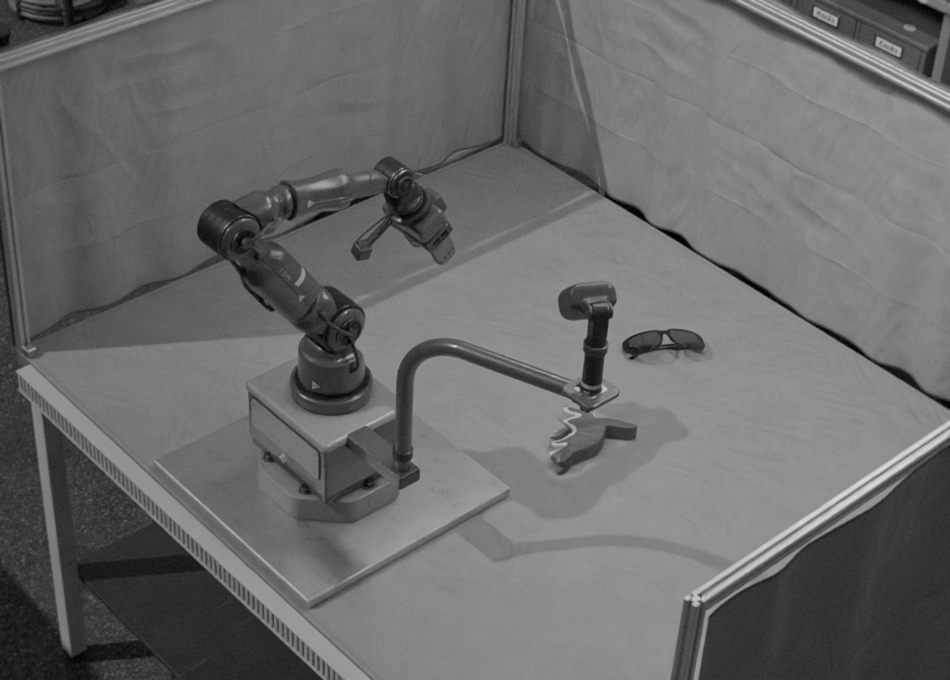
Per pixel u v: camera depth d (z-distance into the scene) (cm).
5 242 313.3
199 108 331.7
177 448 308.3
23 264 320.6
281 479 293.8
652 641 278.2
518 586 286.3
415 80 367.7
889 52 336.3
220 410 316.8
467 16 369.7
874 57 308.7
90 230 327.5
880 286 329.1
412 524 293.7
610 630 279.7
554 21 371.0
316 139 356.3
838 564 219.9
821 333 343.4
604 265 357.7
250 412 295.8
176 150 331.4
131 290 342.1
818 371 334.0
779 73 330.0
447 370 328.9
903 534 231.3
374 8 348.6
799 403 326.3
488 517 298.6
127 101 319.7
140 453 306.8
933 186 312.4
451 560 290.2
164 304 340.4
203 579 361.3
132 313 337.7
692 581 289.0
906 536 232.5
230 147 341.7
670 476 308.9
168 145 329.6
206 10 321.9
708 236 359.0
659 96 356.0
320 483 286.8
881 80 313.2
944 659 262.5
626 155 370.0
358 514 293.0
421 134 376.4
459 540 294.0
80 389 319.4
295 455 289.0
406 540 290.6
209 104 333.1
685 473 309.7
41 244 321.9
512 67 381.6
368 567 285.5
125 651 375.8
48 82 306.7
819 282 341.2
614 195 376.5
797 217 339.1
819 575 218.3
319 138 356.9
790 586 213.8
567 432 313.6
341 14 344.9
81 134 315.5
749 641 212.7
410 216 280.8
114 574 361.0
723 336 341.1
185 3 313.8
